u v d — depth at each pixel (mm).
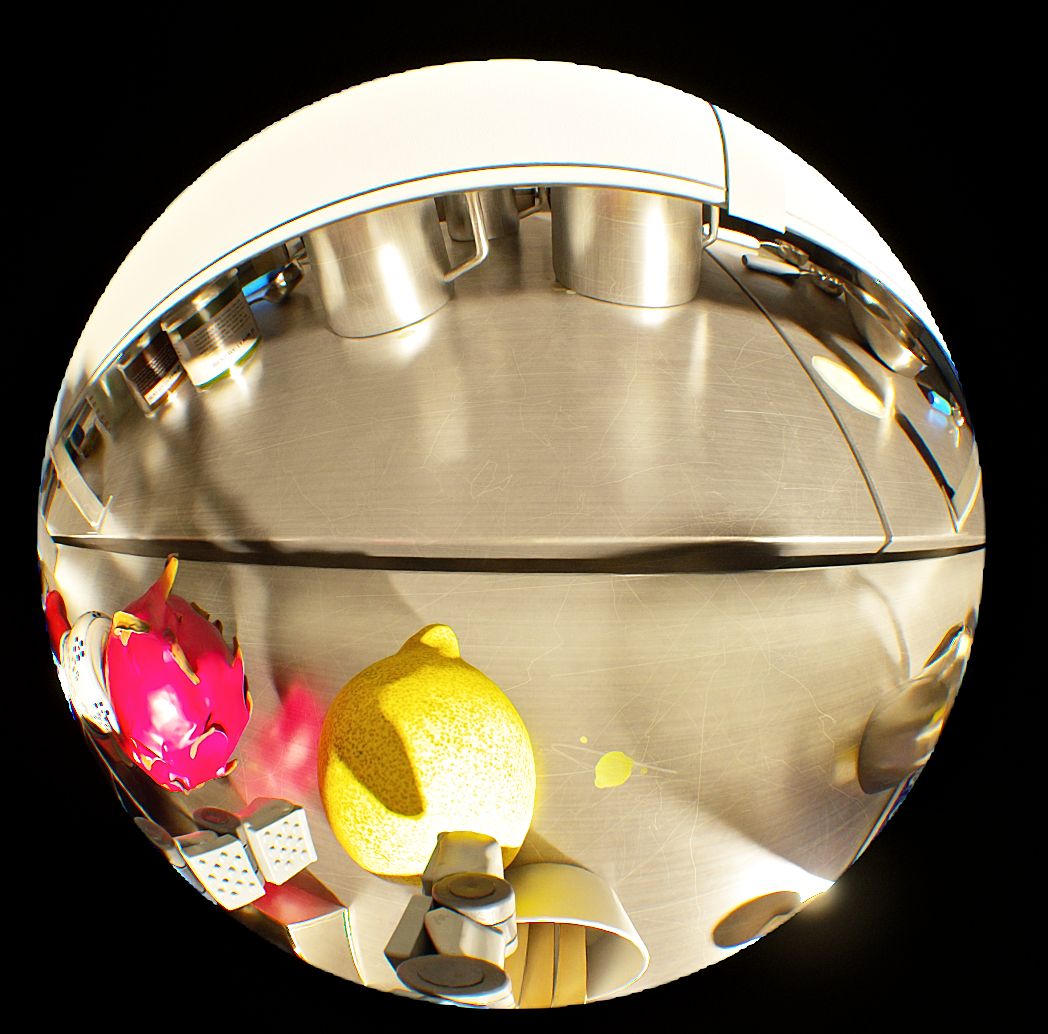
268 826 54
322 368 326
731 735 146
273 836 54
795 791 122
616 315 322
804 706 145
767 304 344
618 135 61
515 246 450
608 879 119
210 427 312
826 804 111
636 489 220
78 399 115
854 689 141
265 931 56
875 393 260
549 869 114
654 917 101
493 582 199
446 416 266
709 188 70
